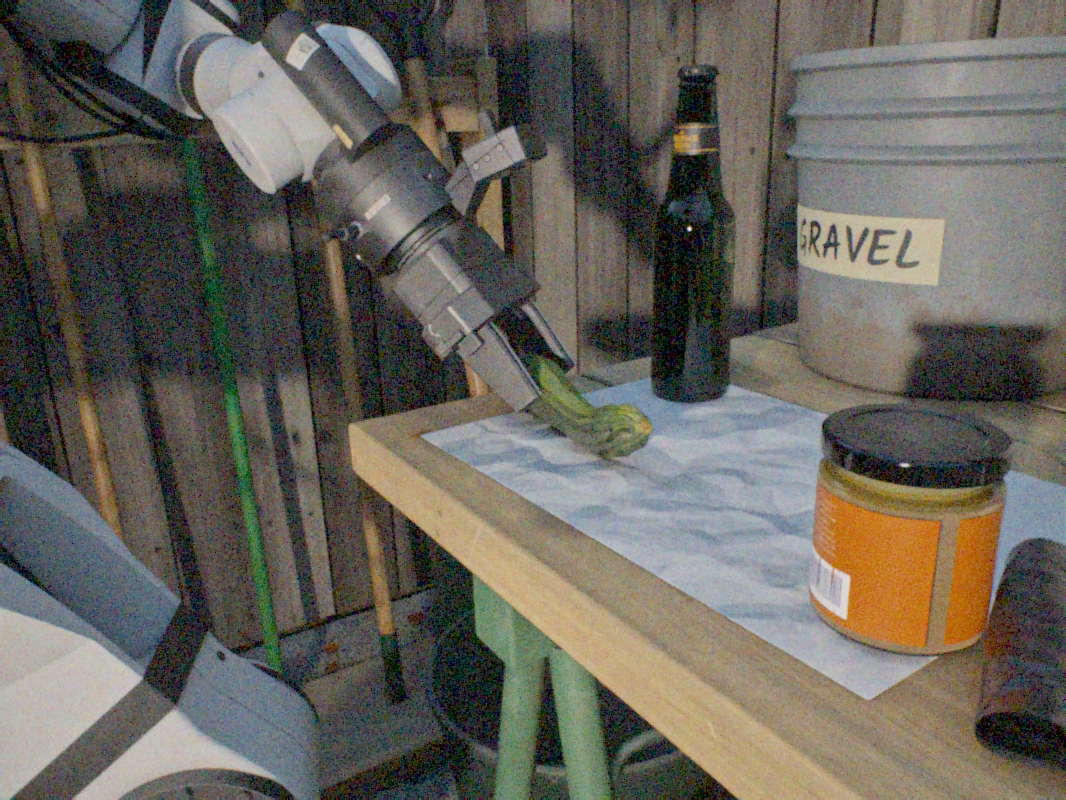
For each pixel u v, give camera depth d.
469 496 0.495
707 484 0.499
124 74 0.741
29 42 0.740
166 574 1.557
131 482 1.485
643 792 1.005
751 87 1.118
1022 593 0.330
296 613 1.716
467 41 1.612
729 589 0.390
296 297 1.559
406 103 1.386
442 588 1.434
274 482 1.623
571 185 1.490
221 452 1.555
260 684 0.620
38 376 1.369
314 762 0.614
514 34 1.549
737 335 1.226
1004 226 0.575
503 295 0.591
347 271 1.598
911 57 0.555
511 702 0.561
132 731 0.516
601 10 1.336
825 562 0.348
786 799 0.297
